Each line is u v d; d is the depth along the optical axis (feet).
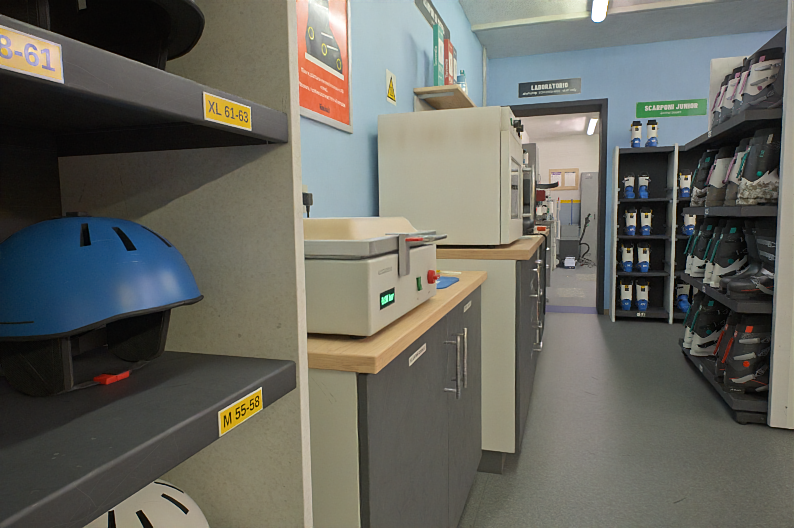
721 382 9.090
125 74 1.465
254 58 2.350
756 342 8.293
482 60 16.408
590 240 34.573
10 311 1.836
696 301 11.176
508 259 6.555
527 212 10.788
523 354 7.140
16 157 2.537
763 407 8.211
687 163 16.140
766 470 6.875
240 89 2.385
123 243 2.036
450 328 4.779
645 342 13.581
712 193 10.139
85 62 1.343
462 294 4.963
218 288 2.519
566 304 19.248
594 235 34.471
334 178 6.085
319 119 5.603
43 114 2.250
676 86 16.066
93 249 1.908
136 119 2.397
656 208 16.512
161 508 2.183
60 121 2.419
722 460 7.165
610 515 5.915
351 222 3.163
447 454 4.727
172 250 2.167
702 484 6.550
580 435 8.029
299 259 2.408
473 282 5.554
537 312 10.738
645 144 15.985
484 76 16.236
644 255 15.921
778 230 7.865
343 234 3.117
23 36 1.184
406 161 6.883
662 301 16.704
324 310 3.036
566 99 17.042
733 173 8.956
